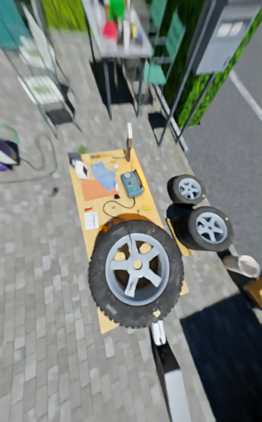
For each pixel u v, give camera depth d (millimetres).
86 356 1192
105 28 1484
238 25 1059
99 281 557
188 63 1247
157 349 1150
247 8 1000
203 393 1237
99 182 923
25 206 1531
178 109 2189
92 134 2025
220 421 1205
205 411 1206
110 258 618
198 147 2259
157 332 1132
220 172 2139
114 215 862
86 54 2588
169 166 2040
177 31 1655
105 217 848
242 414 1240
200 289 1504
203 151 2243
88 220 825
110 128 2118
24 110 1971
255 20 1467
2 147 1477
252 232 1848
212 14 1027
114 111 2250
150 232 664
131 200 917
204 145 2292
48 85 1591
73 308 1281
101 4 1678
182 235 1432
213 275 1577
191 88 1860
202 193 1723
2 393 1081
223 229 1322
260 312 1522
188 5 1680
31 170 1690
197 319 1404
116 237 631
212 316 1434
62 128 1975
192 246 1400
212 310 1453
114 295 557
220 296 1510
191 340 1339
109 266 609
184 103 2021
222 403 1239
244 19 1045
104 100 2296
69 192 1666
